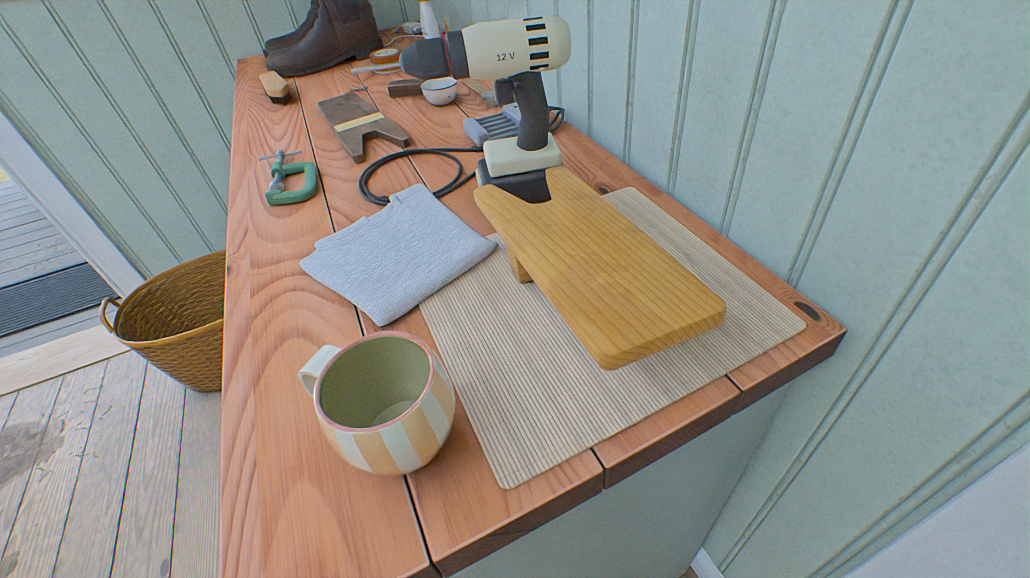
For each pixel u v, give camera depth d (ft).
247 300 1.686
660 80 1.911
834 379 1.627
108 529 3.818
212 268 5.112
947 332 1.211
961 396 1.232
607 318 1.129
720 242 1.759
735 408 1.342
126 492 4.062
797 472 2.005
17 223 7.816
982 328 1.128
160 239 4.857
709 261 1.668
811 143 1.391
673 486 1.759
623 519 1.713
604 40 2.158
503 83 1.745
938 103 1.049
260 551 1.039
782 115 1.447
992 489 1.178
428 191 2.076
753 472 2.302
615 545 1.894
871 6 1.104
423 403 0.993
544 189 1.983
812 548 2.067
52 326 5.775
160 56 3.975
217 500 3.969
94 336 5.557
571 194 1.683
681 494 1.891
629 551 2.080
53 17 3.520
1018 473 1.106
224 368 1.452
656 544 2.261
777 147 1.509
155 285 4.819
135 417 4.660
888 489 1.565
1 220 7.938
